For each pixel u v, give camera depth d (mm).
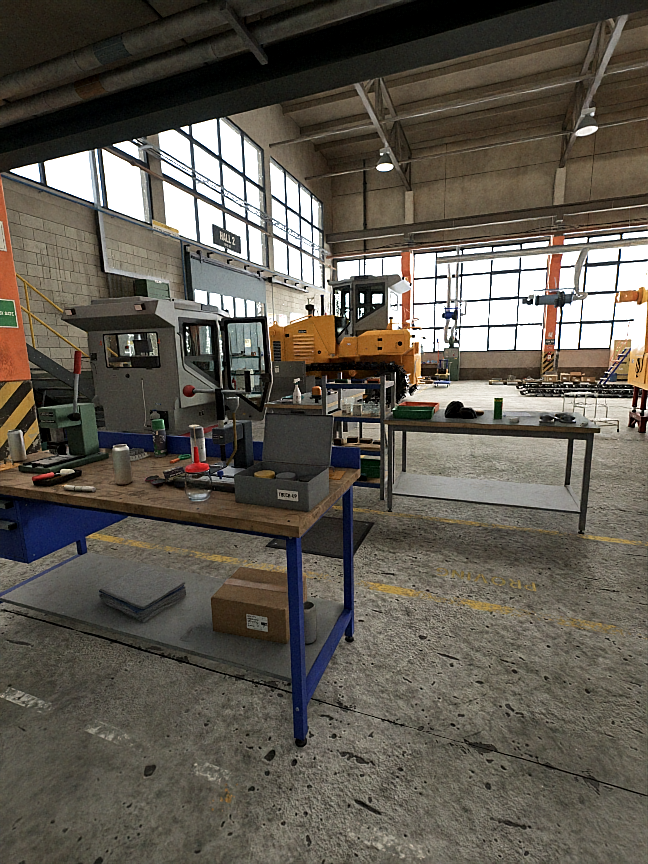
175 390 5234
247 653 1752
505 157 17378
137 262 9237
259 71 2048
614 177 16245
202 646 1799
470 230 18300
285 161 15541
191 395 1764
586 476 3128
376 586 2550
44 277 7329
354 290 10565
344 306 11888
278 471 1678
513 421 3301
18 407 3199
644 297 6787
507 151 17317
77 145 2522
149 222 9707
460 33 1691
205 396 5695
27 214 7020
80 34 1842
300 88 2018
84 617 2018
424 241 19030
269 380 5876
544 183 17064
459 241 18338
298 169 16596
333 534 3280
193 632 1891
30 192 7051
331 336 11093
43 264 7304
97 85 1986
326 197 19500
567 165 16695
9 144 2681
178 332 5116
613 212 16444
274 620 1795
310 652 1750
